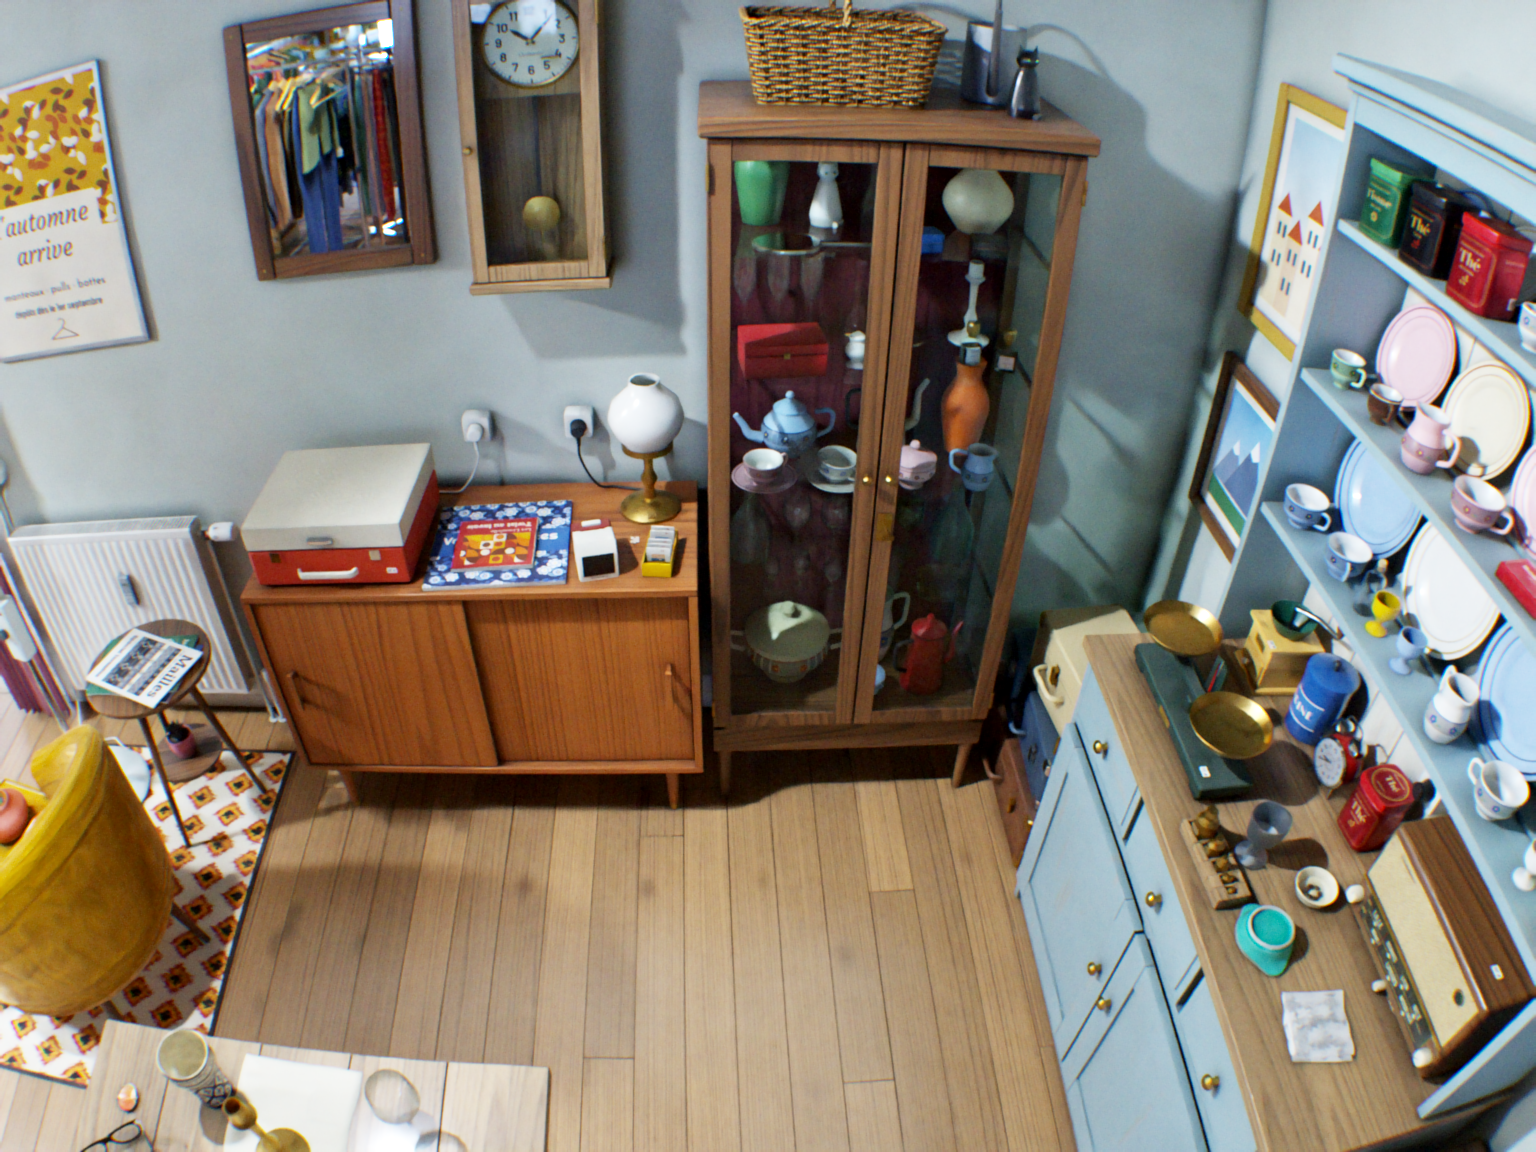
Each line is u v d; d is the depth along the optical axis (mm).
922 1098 2057
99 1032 1988
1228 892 1453
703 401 2404
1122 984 1706
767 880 2531
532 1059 2106
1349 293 1486
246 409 2315
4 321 2050
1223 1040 1330
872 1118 2020
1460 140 1036
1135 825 1741
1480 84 1197
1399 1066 1201
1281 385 2009
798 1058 2138
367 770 2493
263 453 2399
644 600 2226
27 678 2693
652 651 2319
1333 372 1513
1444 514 1231
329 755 2462
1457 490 1181
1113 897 1779
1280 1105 1180
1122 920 1729
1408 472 1316
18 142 1767
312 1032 2098
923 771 2828
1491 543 1180
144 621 2577
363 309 2185
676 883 2515
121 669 2233
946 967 2331
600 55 1786
